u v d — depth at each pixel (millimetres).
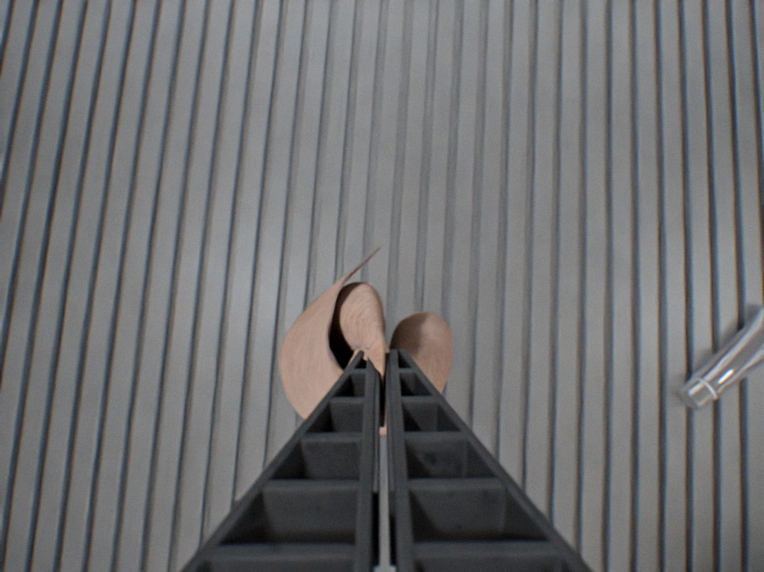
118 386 599
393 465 88
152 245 633
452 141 655
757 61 664
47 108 644
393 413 103
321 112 650
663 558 582
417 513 83
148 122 642
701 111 651
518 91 652
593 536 581
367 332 142
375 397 111
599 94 652
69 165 634
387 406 107
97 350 604
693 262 625
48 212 630
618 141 644
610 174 645
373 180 647
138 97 646
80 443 590
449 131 644
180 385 600
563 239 627
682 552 579
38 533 576
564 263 623
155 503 582
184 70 652
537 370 606
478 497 82
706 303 618
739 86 656
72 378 599
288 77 652
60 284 614
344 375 120
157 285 615
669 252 626
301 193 632
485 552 68
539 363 607
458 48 672
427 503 82
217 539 70
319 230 626
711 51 662
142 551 581
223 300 617
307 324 279
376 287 617
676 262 624
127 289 614
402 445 92
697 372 589
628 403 601
